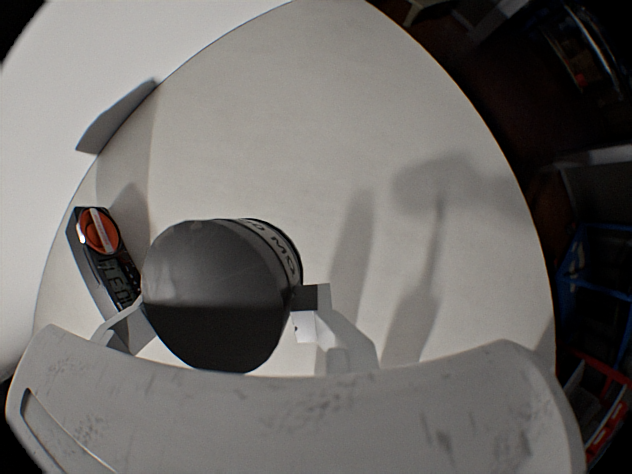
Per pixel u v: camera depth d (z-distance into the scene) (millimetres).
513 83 980
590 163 673
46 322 282
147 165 271
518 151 1024
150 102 261
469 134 283
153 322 76
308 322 81
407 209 290
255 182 280
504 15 548
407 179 286
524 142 1020
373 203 288
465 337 311
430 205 290
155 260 73
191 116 268
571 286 903
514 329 318
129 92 221
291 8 255
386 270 295
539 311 319
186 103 266
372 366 55
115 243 260
